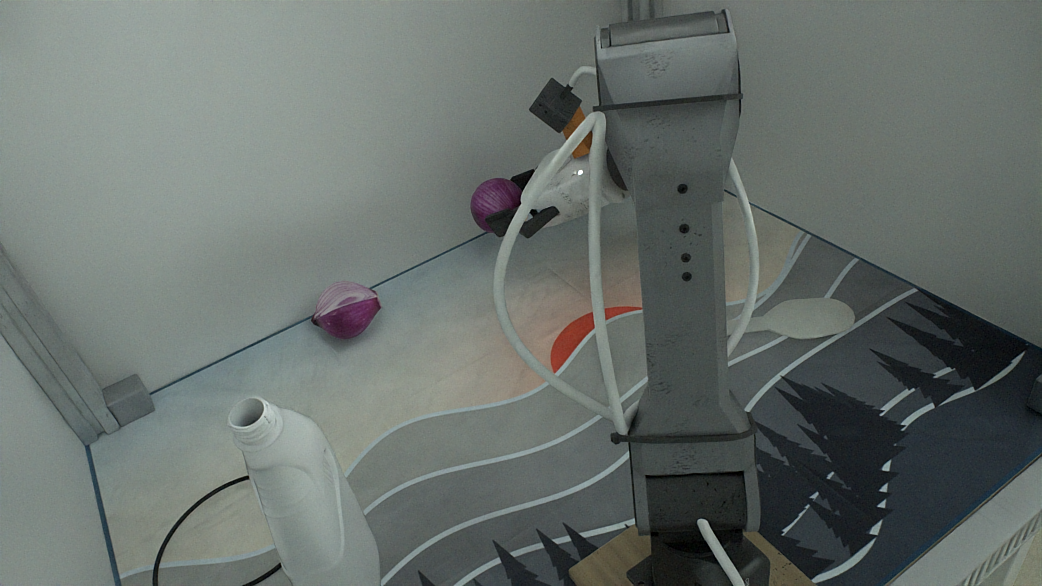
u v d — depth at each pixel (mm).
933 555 617
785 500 673
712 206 445
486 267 1013
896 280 873
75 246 796
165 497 784
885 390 752
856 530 641
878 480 675
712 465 507
